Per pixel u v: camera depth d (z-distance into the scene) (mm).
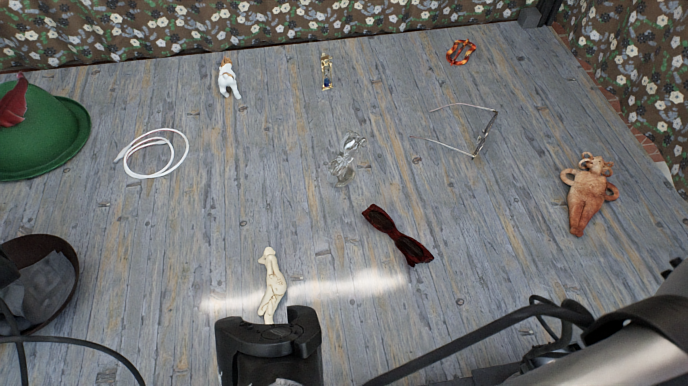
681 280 146
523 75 994
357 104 941
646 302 139
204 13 963
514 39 1072
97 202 795
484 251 733
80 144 874
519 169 835
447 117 917
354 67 1013
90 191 809
